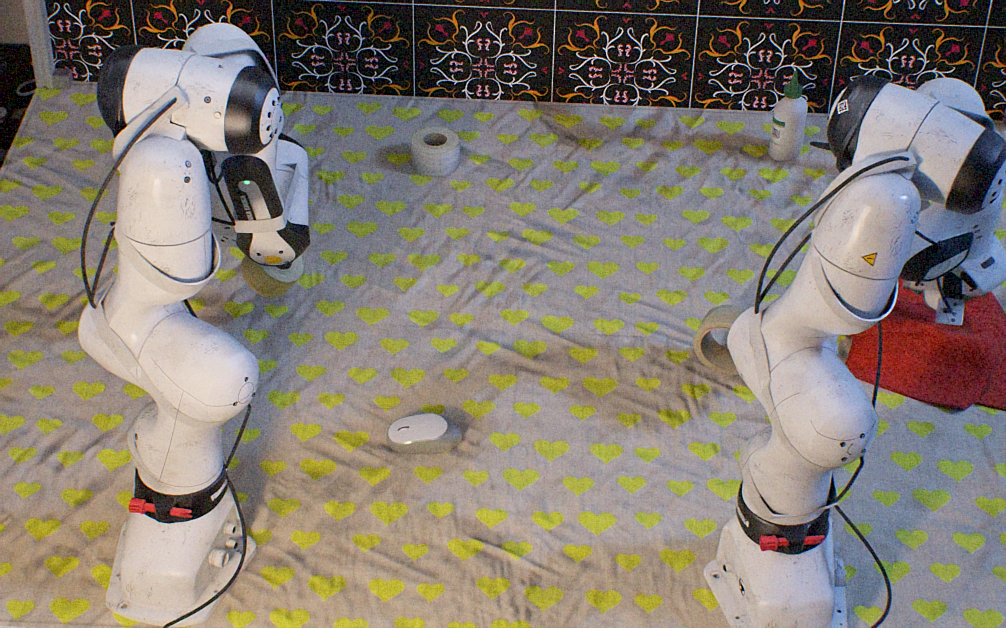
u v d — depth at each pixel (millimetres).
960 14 3403
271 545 2686
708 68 3498
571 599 2615
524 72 3525
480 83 3545
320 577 2641
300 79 3562
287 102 3548
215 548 2599
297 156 2734
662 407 2917
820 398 2360
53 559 2662
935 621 2593
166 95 2317
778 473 2474
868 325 2357
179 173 2297
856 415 2349
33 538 2692
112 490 2766
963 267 2779
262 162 2546
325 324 3058
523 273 3166
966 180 2290
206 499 2573
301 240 2699
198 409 2417
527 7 3443
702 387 2953
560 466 2815
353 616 2587
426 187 3348
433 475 2797
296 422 2881
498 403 2919
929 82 2423
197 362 2402
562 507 2750
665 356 3008
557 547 2690
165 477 2543
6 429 2862
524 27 3468
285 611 2593
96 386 2938
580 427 2880
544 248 3218
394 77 3548
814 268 2337
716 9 3424
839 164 2349
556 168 3398
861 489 2786
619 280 3154
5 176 3356
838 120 2341
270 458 2821
